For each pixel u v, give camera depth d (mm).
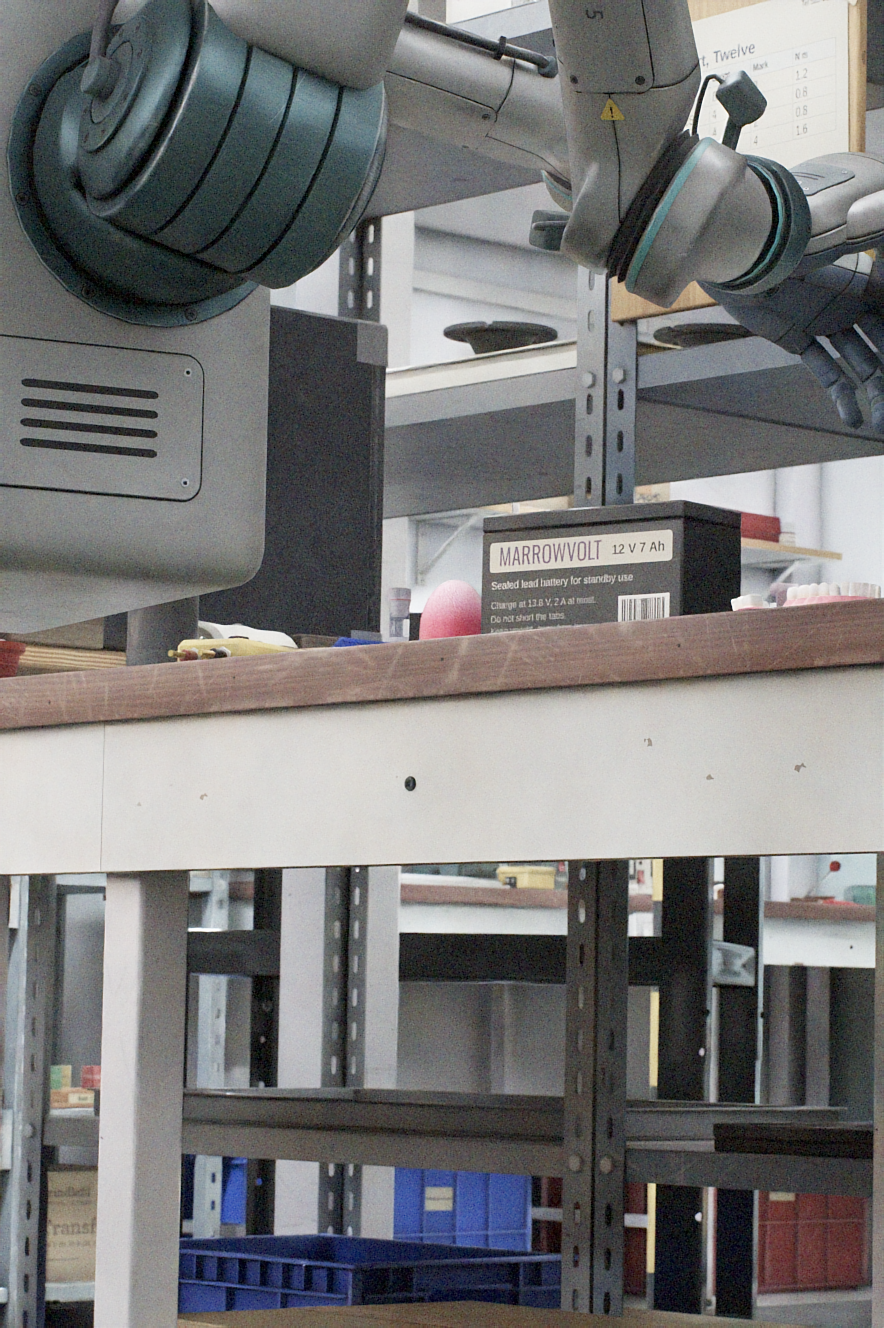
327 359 3107
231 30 1398
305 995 4262
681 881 4313
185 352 1516
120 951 2405
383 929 4281
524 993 8263
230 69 1392
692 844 2011
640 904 7463
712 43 3236
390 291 4342
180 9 1404
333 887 4188
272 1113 3652
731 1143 3167
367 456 3131
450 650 2148
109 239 1459
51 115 1470
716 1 3238
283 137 1401
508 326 3602
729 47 3220
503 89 2080
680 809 2020
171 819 2347
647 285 1694
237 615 3026
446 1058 8096
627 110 1657
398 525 4331
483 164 3977
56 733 2443
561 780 2090
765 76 3186
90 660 2899
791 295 2149
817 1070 8705
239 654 2412
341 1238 4041
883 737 1917
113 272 1475
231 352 1526
